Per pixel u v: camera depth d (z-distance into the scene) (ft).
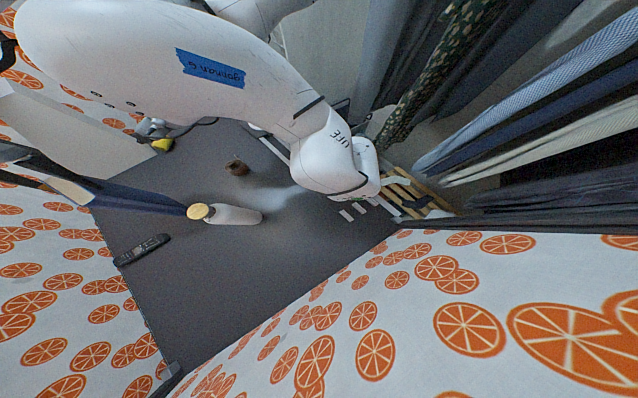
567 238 0.550
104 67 0.280
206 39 0.296
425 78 1.608
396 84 2.114
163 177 2.051
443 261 0.817
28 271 1.209
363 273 1.236
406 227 1.627
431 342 0.487
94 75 0.290
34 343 1.010
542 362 0.329
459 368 0.394
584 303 0.375
